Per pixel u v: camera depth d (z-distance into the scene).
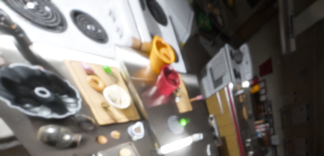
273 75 4.395
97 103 0.672
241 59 2.300
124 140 0.803
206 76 2.640
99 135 0.704
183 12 1.355
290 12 1.595
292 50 1.734
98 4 0.723
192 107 1.331
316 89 3.784
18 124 0.502
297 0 3.310
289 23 1.643
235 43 4.325
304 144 4.631
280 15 1.581
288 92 4.302
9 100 0.462
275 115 4.913
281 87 4.382
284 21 1.598
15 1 0.521
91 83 0.637
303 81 3.912
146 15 0.956
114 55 0.738
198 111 1.409
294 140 4.819
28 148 0.518
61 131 0.520
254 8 3.117
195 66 2.669
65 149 0.600
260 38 4.206
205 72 2.614
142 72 0.780
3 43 0.483
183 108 1.174
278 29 3.804
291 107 4.428
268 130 4.856
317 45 3.400
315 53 3.474
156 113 0.846
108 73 0.691
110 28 0.765
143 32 0.719
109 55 0.756
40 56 0.530
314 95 3.857
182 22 1.337
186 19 1.388
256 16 3.413
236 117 2.403
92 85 0.642
